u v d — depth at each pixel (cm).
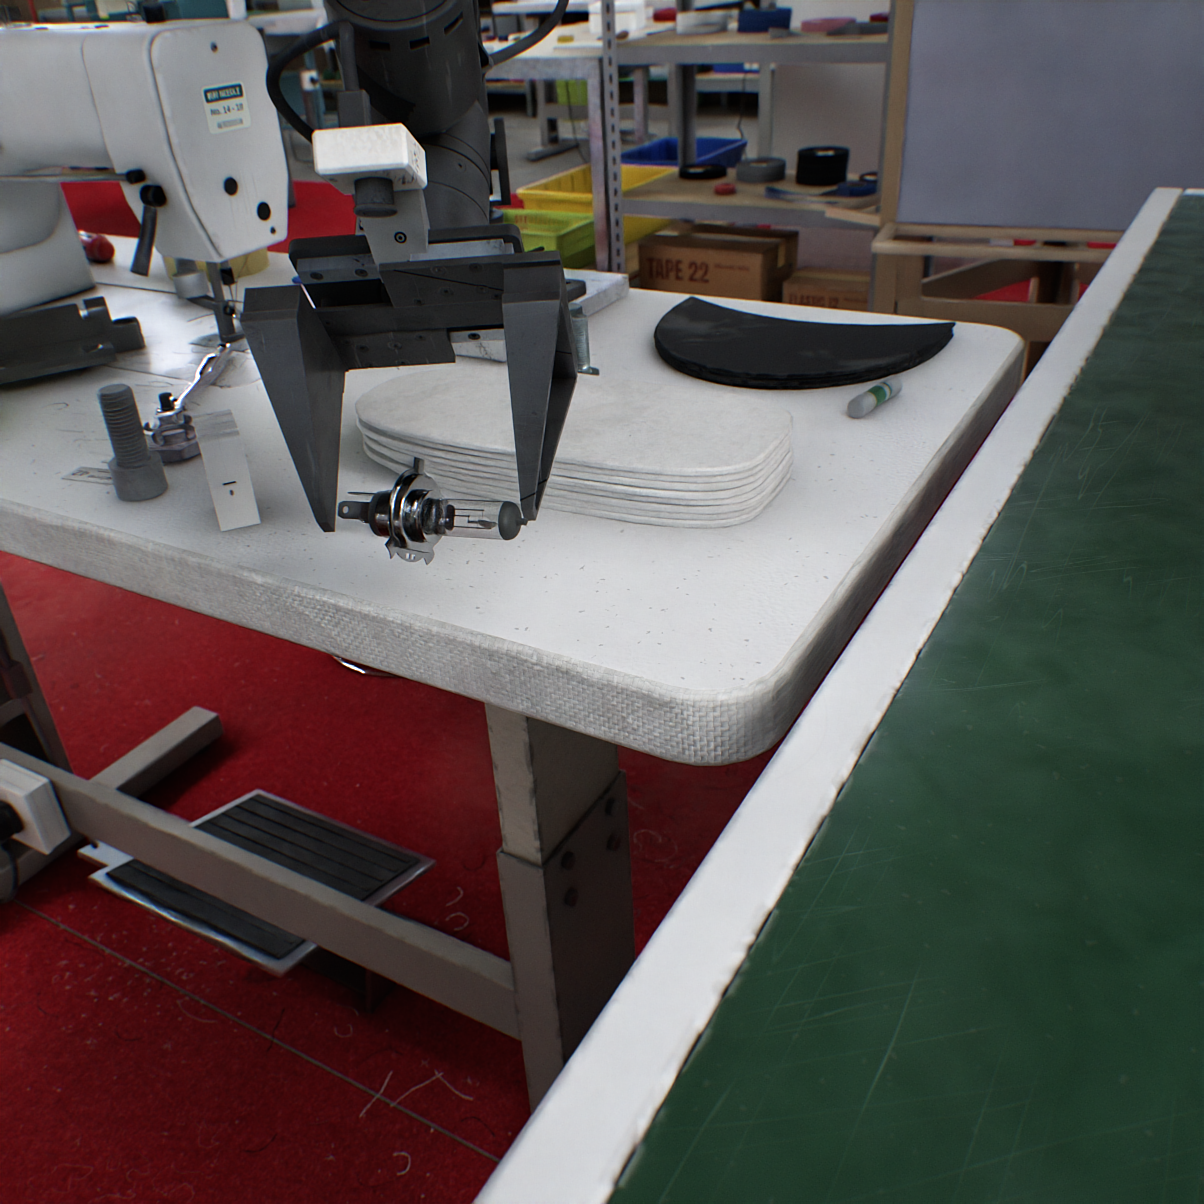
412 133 48.8
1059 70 185.7
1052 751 41.0
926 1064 30.2
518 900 88.0
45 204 102.7
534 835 83.8
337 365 52.8
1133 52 180.5
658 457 59.5
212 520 64.0
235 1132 114.4
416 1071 119.5
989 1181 27.3
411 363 54.1
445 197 49.8
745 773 158.6
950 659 46.5
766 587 54.2
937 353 81.5
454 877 144.0
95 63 79.6
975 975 32.6
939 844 37.3
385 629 54.7
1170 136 184.2
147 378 86.5
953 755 41.2
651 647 50.2
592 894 93.6
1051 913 34.4
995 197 199.0
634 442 61.4
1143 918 34.1
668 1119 29.2
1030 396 70.9
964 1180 27.3
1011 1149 28.0
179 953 135.5
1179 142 184.2
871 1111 29.1
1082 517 56.6
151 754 161.9
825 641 52.5
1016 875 35.9
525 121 741.6
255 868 109.2
